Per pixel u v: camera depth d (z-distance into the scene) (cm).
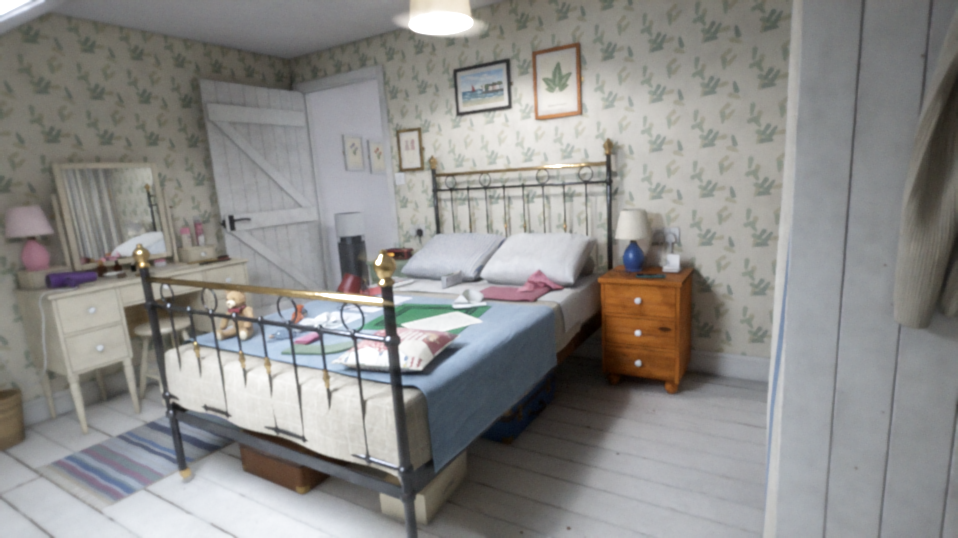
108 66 302.8
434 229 368.3
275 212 392.5
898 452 105.5
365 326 211.4
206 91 343.8
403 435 135.9
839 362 107.8
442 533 171.0
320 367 167.4
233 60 370.5
